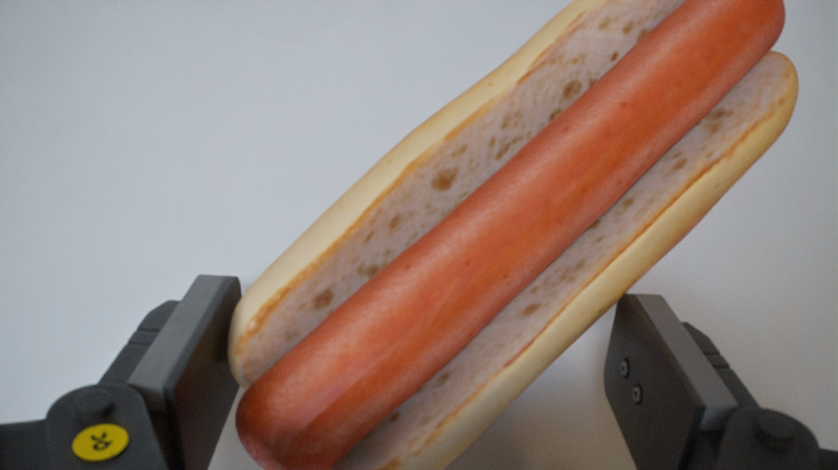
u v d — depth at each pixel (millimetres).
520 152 117
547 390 137
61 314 136
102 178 144
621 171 113
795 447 76
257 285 108
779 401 138
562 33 121
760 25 115
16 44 151
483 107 119
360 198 114
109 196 143
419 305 103
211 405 102
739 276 144
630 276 116
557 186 110
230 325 109
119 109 148
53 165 144
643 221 116
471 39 155
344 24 155
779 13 116
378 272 112
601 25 123
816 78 158
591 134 112
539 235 109
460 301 105
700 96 114
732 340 141
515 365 107
